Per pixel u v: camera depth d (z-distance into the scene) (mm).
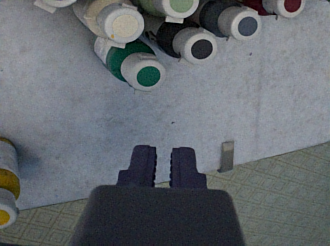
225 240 69
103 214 74
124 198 82
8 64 307
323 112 487
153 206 79
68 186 362
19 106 321
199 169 426
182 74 382
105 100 354
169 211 78
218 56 394
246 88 422
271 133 458
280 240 1694
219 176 1408
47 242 1173
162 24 294
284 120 461
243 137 440
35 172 343
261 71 424
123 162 381
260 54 417
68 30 321
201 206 81
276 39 420
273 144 465
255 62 417
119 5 244
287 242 1724
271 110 447
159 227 71
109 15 234
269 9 300
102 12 245
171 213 77
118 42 242
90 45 333
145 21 321
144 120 378
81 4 279
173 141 400
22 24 303
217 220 76
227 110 419
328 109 490
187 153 190
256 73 421
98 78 345
